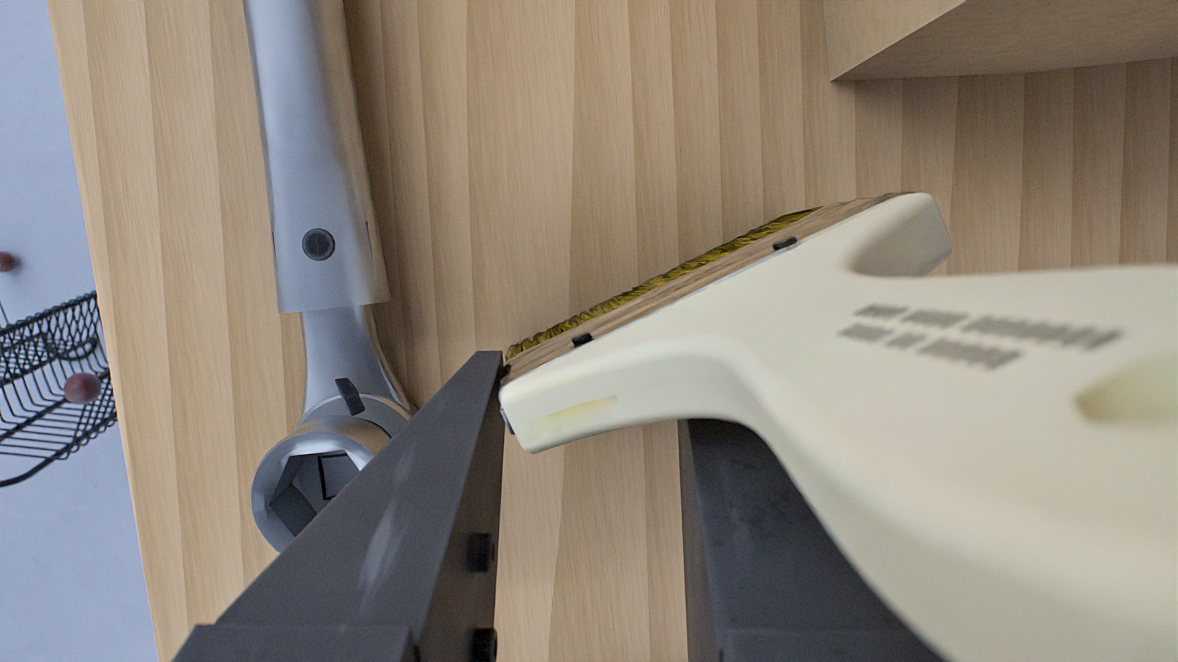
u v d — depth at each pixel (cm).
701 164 20.0
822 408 5.3
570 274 20.2
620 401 11.6
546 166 19.9
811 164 20.1
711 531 10.8
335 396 19.0
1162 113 20.3
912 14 15.6
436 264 20.0
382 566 10.5
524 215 20.0
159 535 20.5
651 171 20.0
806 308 8.4
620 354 11.3
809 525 10.8
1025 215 20.5
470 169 19.8
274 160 17.8
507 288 20.2
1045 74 20.1
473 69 19.6
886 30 16.7
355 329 18.6
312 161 17.7
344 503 11.7
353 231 18.0
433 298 20.1
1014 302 5.5
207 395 20.2
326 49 17.6
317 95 17.6
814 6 19.7
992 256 20.5
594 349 12.6
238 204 19.7
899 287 7.4
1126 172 20.4
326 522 11.3
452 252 20.0
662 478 20.8
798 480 6.6
